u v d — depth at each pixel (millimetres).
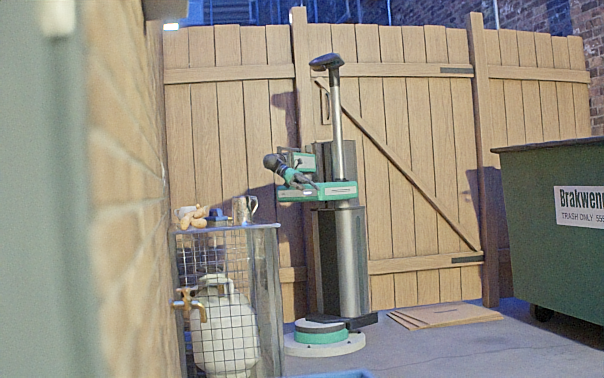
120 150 712
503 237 4262
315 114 3919
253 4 22058
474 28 4010
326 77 3911
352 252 3463
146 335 882
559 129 4289
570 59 4259
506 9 5629
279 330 2698
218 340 2713
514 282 3754
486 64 4050
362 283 3524
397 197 4078
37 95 330
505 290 4303
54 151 370
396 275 4126
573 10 4314
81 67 393
